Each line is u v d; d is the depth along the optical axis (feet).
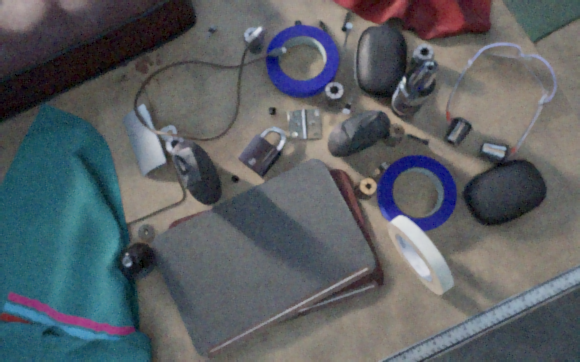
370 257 1.888
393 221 1.743
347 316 1.885
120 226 1.947
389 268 1.927
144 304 1.894
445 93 2.094
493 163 2.024
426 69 1.599
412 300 1.899
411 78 1.727
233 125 2.059
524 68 2.121
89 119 2.053
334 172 1.989
